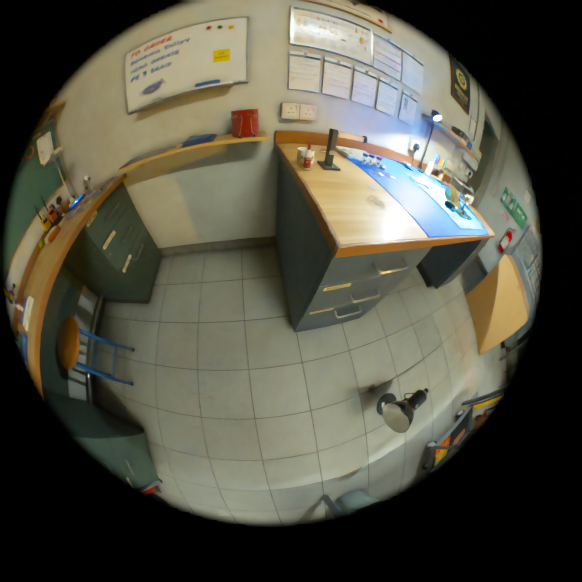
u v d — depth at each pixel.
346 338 0.889
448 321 0.842
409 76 0.298
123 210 0.704
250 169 0.855
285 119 0.651
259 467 0.365
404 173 0.636
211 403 0.632
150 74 0.281
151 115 0.478
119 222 0.674
